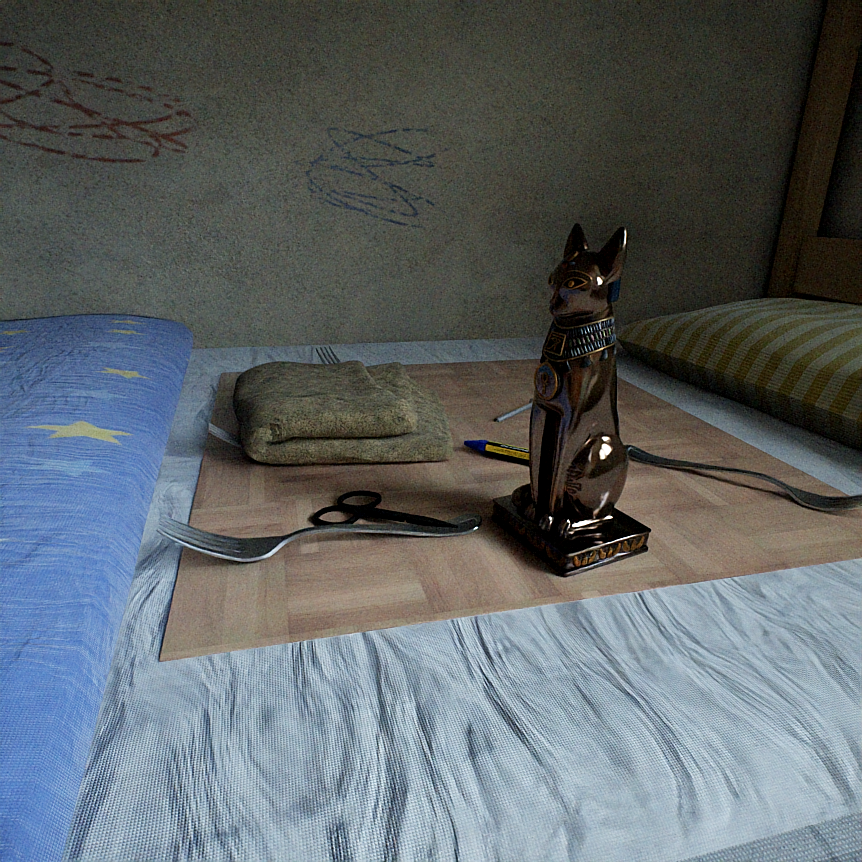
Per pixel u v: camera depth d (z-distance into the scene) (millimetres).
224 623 328
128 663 301
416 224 1003
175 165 890
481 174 1002
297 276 985
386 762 244
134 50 832
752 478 517
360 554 394
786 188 1149
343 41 890
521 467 528
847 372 587
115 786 234
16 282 891
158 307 949
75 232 888
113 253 909
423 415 587
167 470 510
